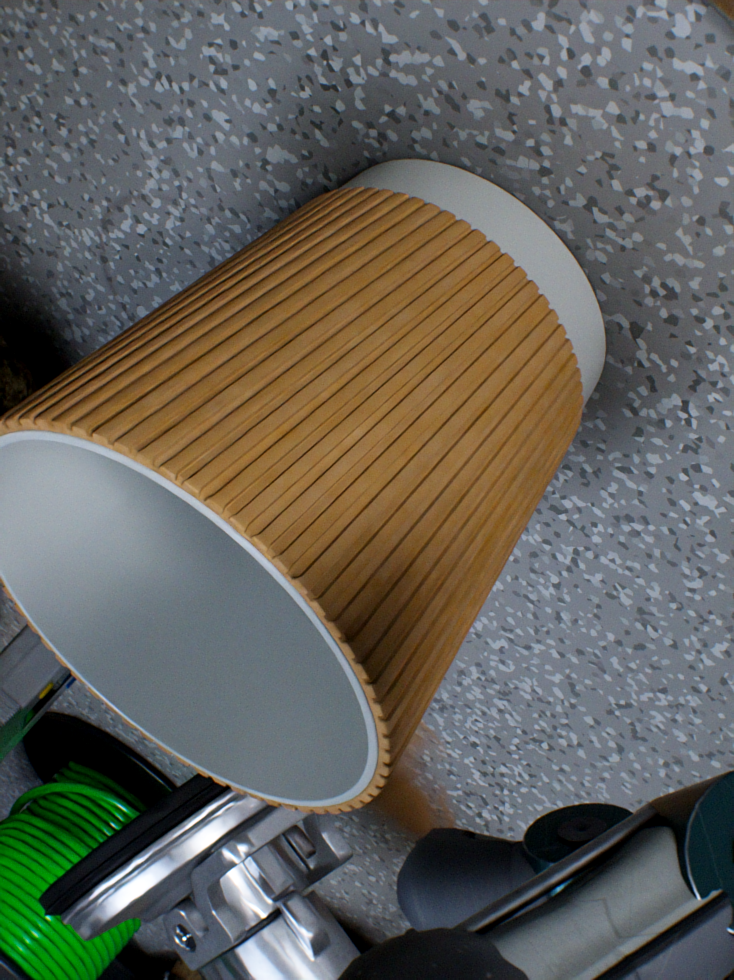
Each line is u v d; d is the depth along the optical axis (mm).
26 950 678
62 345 532
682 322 378
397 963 156
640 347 390
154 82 426
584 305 383
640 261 373
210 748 390
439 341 350
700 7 320
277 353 336
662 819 172
